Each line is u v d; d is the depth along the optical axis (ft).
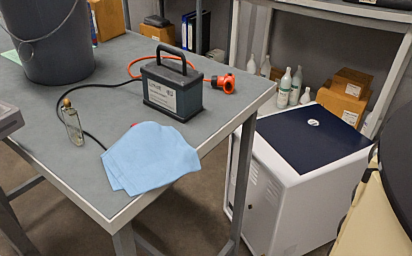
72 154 2.225
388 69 6.792
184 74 2.434
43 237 5.344
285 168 3.955
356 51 7.018
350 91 6.358
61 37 2.733
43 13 2.571
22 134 2.391
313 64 7.747
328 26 7.150
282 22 7.772
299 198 4.015
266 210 4.427
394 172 1.367
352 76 6.380
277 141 4.366
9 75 3.103
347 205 4.794
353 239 1.666
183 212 5.794
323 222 4.739
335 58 7.359
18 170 6.586
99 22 3.672
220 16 8.820
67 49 2.817
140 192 1.943
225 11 8.648
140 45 3.770
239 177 3.765
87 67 3.077
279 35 7.968
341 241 1.805
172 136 2.298
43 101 2.760
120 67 3.306
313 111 4.950
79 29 2.831
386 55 6.702
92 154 2.227
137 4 10.706
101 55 3.529
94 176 2.059
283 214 4.055
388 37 6.544
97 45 3.720
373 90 7.155
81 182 2.015
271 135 4.471
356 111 6.343
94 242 5.283
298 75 7.080
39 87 2.945
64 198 6.018
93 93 2.883
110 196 1.927
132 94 2.880
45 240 5.299
